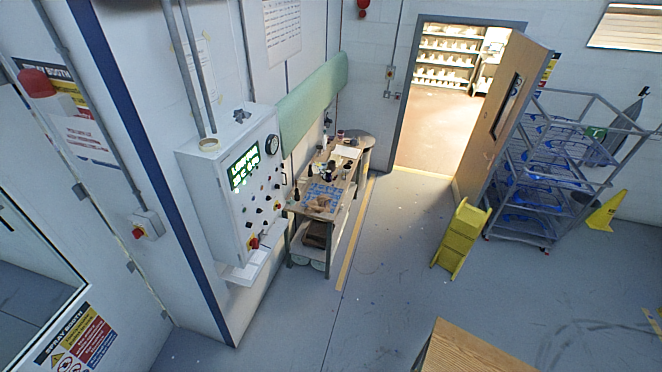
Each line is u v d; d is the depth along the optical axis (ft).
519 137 11.306
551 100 10.224
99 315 5.350
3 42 3.286
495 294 9.014
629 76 9.185
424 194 12.894
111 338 5.695
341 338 7.784
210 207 4.502
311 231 9.598
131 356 6.316
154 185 4.076
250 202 5.058
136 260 5.987
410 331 8.000
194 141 4.171
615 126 9.954
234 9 4.594
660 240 11.136
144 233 4.486
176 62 3.700
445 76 24.106
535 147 8.130
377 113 12.484
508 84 8.877
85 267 4.955
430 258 10.045
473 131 11.470
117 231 5.410
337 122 13.342
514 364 4.524
